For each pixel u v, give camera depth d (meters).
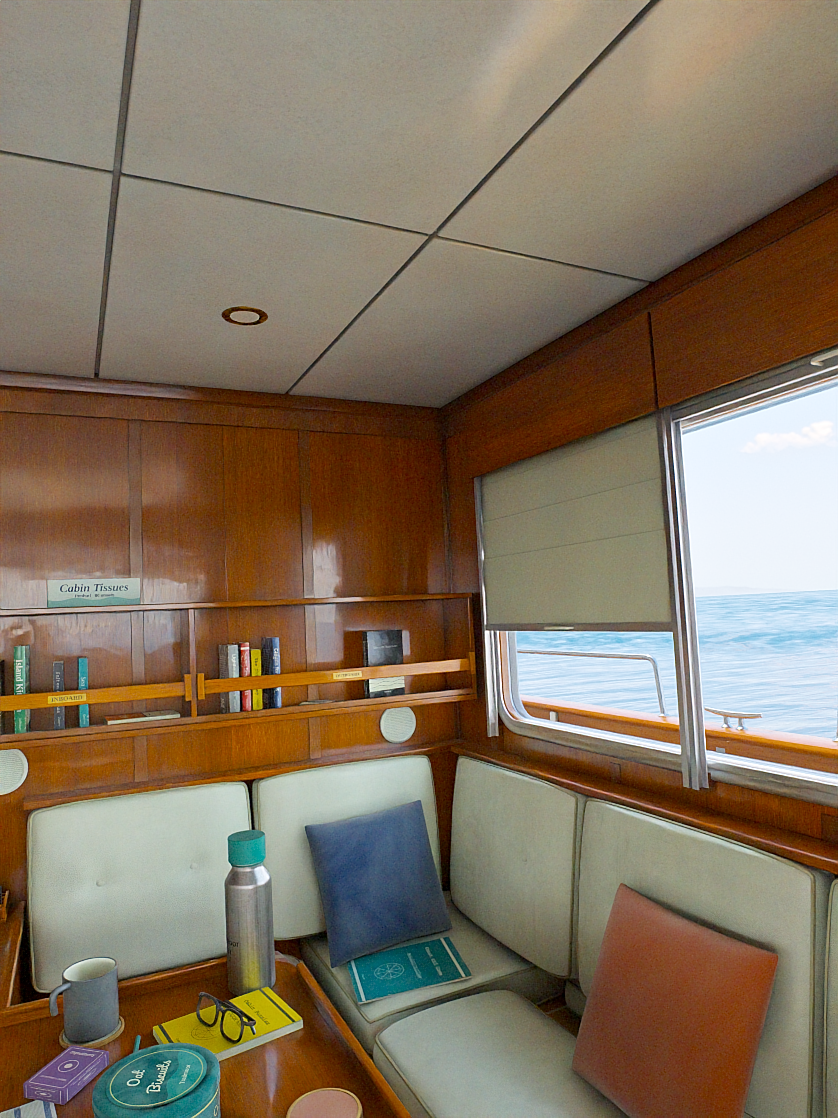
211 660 2.063
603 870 1.529
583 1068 1.284
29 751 1.839
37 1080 0.934
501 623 2.089
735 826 1.316
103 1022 1.057
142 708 1.966
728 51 0.892
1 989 1.346
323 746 2.184
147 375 1.995
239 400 2.166
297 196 1.175
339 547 2.267
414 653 2.346
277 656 1.984
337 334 1.774
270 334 1.752
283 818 1.982
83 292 1.472
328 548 2.251
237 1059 1.003
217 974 1.249
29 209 1.164
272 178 1.122
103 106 0.938
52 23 0.798
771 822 1.311
